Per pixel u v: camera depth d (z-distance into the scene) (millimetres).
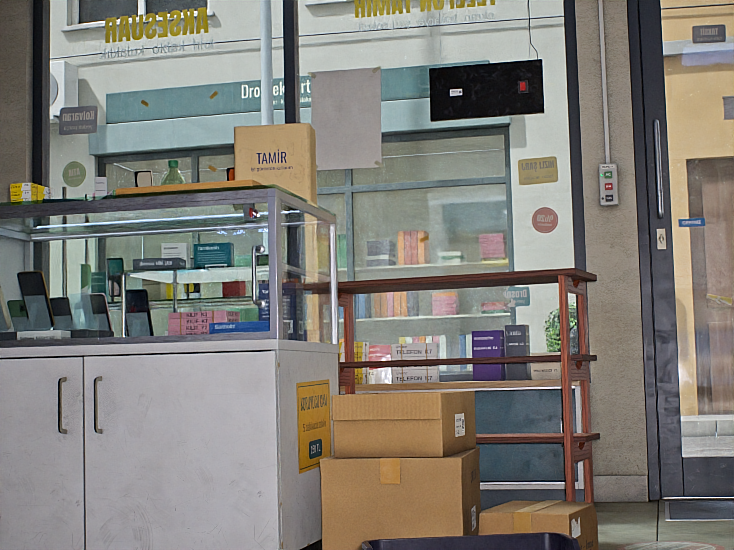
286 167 3254
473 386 4372
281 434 2804
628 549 3305
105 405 2882
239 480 2787
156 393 2853
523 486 4313
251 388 2798
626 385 4581
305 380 3012
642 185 4674
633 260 4611
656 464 4579
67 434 2900
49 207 2980
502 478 4357
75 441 2894
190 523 2808
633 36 4727
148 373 2862
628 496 4538
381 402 2871
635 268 4607
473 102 4834
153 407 2852
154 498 2834
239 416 2799
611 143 4666
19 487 2920
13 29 5337
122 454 2862
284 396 2839
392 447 2858
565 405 3548
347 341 4106
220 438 2806
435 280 3731
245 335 2834
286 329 2985
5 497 2927
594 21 4719
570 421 3553
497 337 4522
